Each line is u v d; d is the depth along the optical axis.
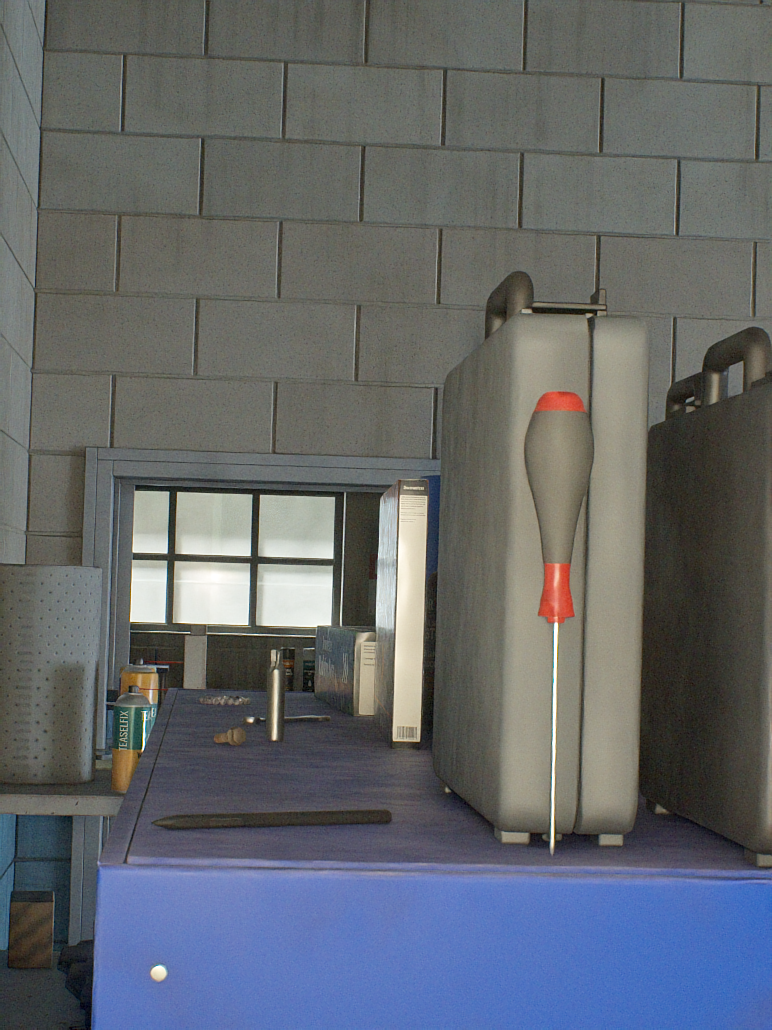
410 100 5.890
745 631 1.195
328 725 2.277
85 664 4.061
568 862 1.170
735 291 5.936
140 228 5.828
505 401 1.256
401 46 5.893
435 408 5.873
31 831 5.758
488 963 1.110
